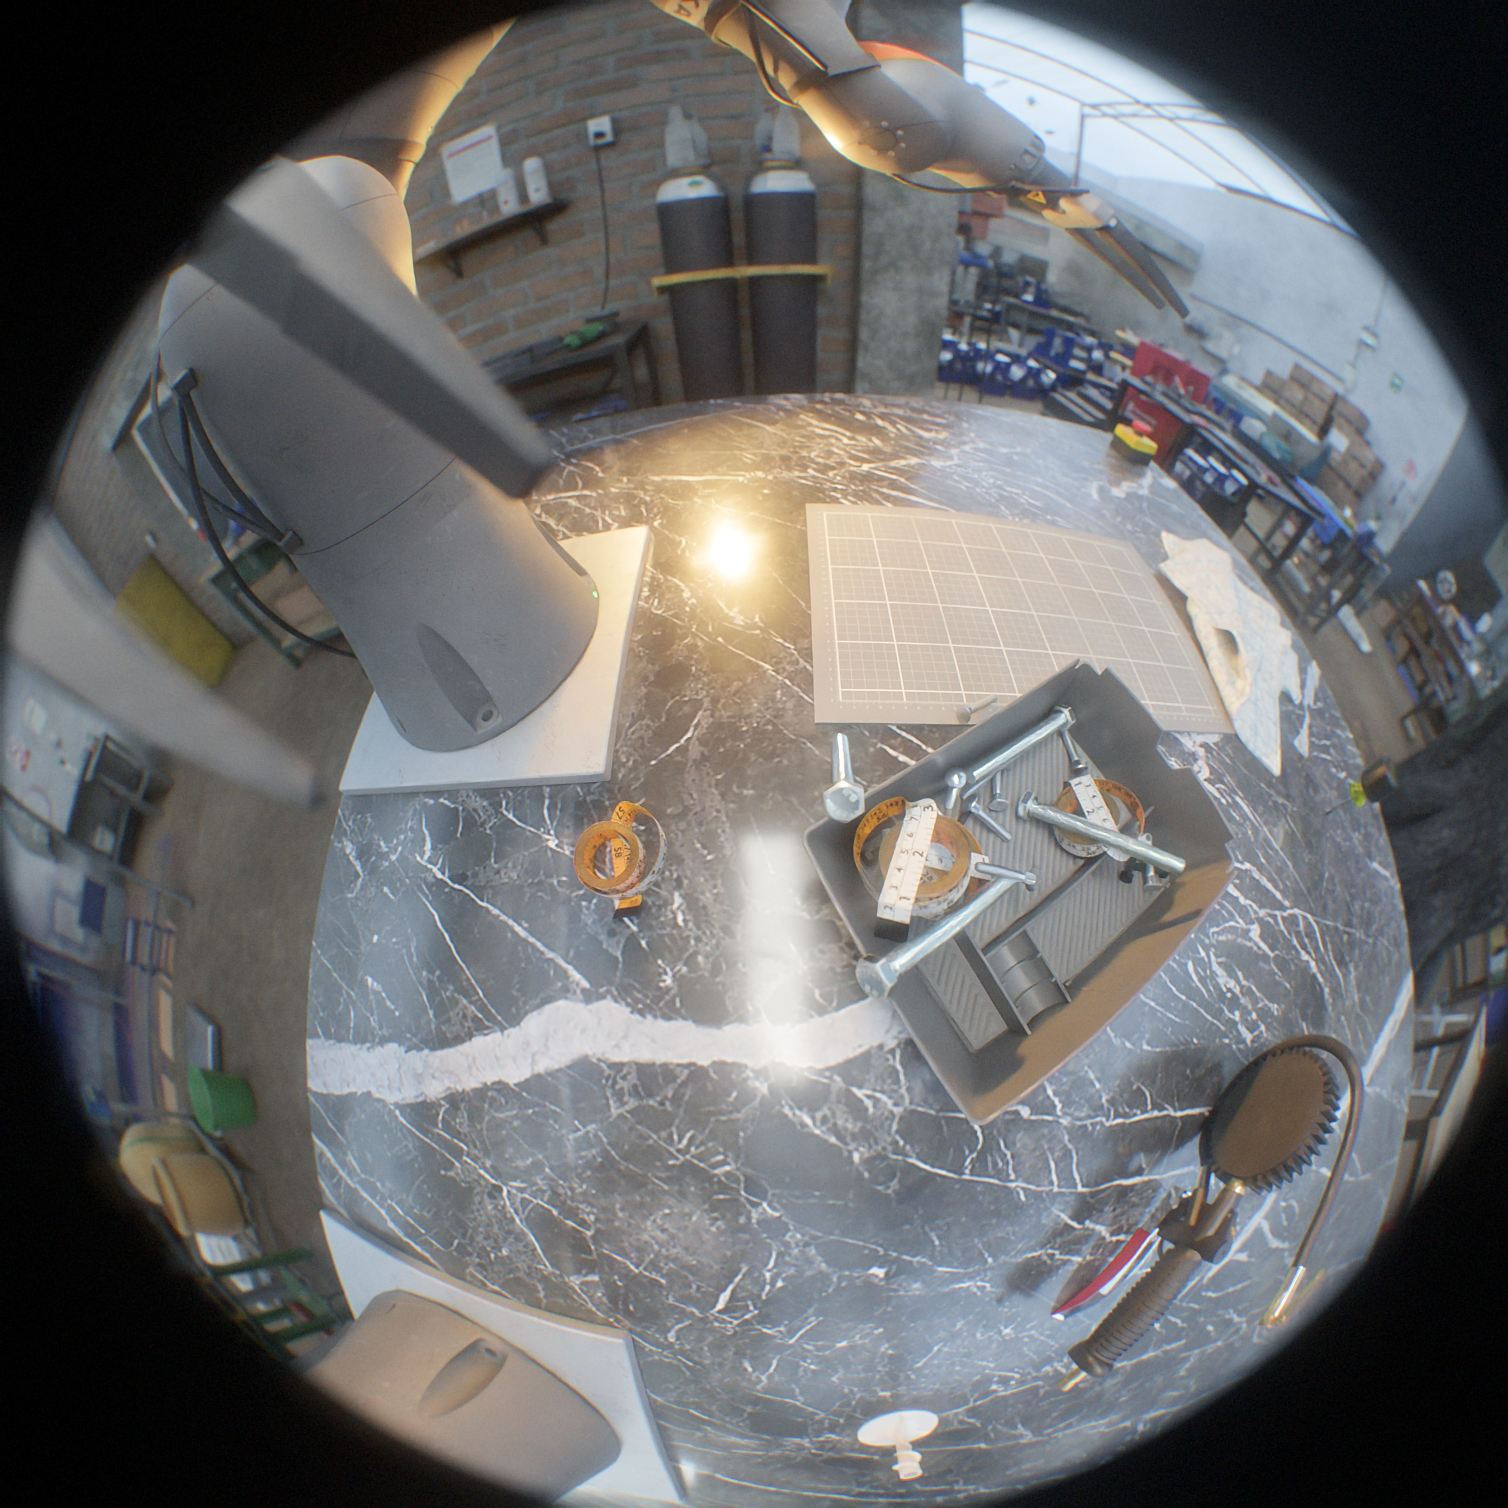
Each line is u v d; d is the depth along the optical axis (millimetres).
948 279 927
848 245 897
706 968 252
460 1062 216
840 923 263
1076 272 4475
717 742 325
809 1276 152
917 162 132
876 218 748
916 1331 119
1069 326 3228
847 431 577
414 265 590
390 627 226
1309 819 257
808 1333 126
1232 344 2532
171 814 1263
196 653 1527
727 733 329
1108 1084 194
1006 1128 192
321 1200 511
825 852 230
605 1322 124
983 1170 180
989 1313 118
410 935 258
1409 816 675
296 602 1462
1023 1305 116
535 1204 171
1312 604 1417
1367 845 226
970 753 265
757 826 294
